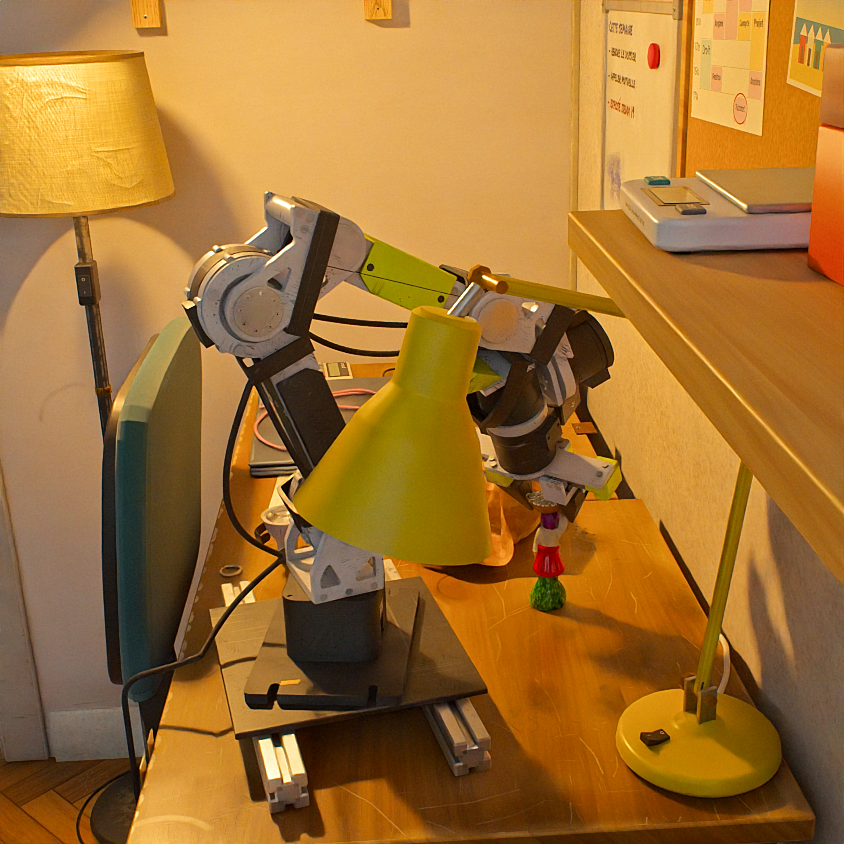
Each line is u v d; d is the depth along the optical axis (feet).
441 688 3.133
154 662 3.976
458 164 6.017
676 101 3.870
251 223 6.073
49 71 4.878
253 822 2.835
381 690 3.081
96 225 6.040
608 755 3.035
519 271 6.224
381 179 6.025
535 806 2.856
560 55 5.855
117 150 5.058
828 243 1.617
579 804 2.857
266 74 5.823
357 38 5.784
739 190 1.903
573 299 2.456
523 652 3.516
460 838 2.763
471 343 2.337
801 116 2.742
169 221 6.050
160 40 5.746
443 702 3.106
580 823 2.793
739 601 3.553
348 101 5.885
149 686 3.998
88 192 5.019
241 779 2.992
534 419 3.293
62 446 6.446
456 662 3.251
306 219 2.795
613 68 4.857
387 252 2.925
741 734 2.973
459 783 2.948
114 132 5.039
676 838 2.789
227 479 2.994
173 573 4.096
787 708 3.162
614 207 4.967
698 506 3.971
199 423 4.646
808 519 1.009
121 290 6.163
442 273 3.002
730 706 3.097
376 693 3.113
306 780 2.851
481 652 3.524
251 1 5.703
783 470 1.066
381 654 3.247
